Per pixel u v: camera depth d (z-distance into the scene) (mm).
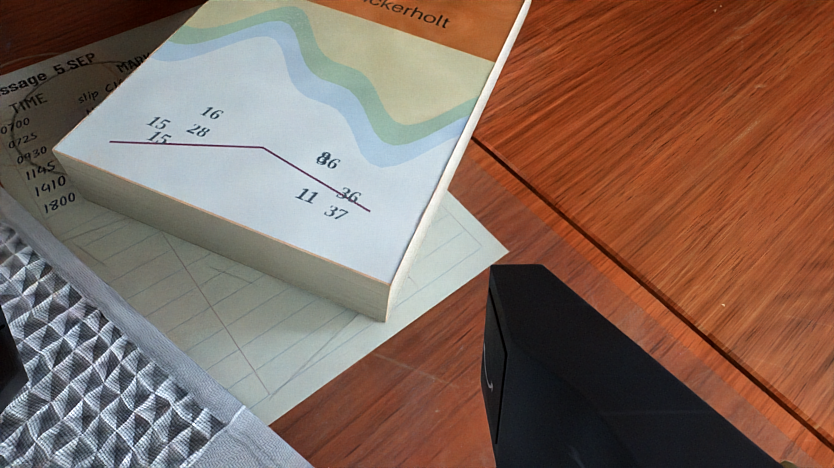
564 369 72
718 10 380
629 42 353
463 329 235
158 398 204
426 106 256
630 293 251
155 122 238
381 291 210
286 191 223
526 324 80
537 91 321
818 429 224
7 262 229
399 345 229
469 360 228
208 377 210
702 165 299
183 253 244
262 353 222
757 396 229
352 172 231
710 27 369
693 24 369
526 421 78
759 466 59
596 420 66
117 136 232
